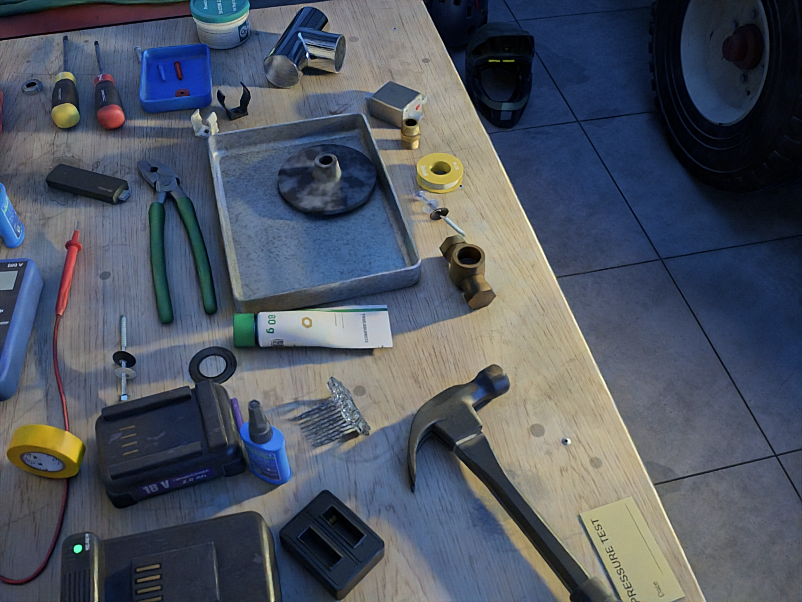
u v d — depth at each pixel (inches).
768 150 73.33
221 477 25.73
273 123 37.59
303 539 23.89
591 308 76.02
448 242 31.19
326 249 32.20
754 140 74.93
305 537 23.92
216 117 36.48
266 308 29.64
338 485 25.64
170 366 28.51
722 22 82.48
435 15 98.50
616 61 103.12
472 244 30.54
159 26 42.95
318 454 26.35
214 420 24.92
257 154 35.94
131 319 29.86
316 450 26.44
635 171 89.03
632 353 72.65
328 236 32.68
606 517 25.02
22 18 46.09
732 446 66.52
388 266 31.66
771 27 69.87
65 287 30.31
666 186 87.51
